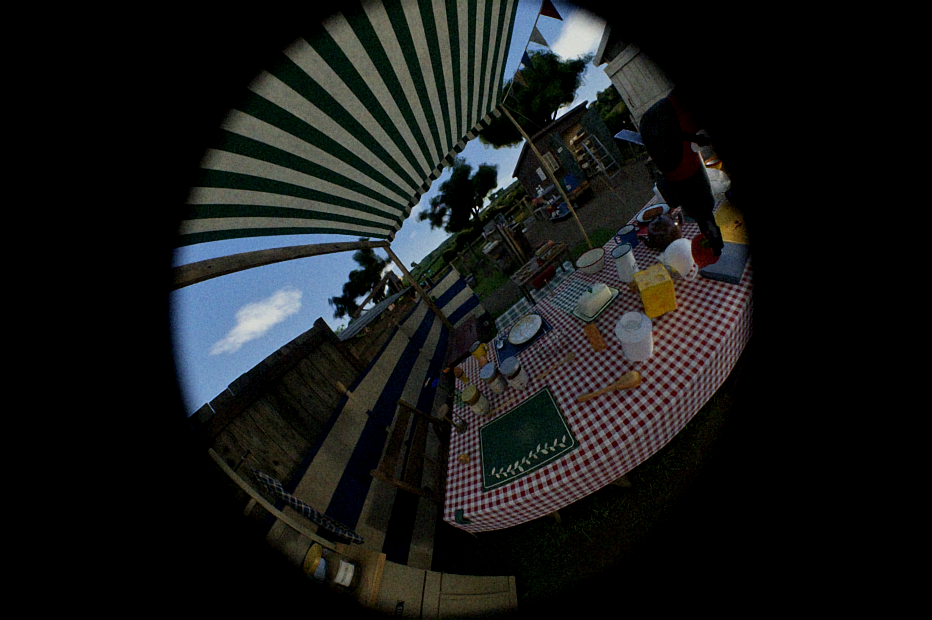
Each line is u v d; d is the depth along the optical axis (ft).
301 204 2.706
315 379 3.147
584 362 1.614
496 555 1.932
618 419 0.999
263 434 1.718
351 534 1.285
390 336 5.720
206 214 1.056
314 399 2.885
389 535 1.907
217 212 1.210
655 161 0.633
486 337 8.170
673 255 1.144
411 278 9.056
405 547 1.905
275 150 1.485
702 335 0.778
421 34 1.506
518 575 1.477
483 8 1.452
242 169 1.223
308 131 1.713
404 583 0.771
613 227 7.276
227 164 0.985
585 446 1.046
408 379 5.297
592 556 1.173
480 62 2.843
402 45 1.524
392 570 0.816
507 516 1.118
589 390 1.363
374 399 3.760
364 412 3.302
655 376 0.963
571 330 2.074
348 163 2.957
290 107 1.212
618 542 1.105
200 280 1.240
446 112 3.899
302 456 2.060
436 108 3.484
